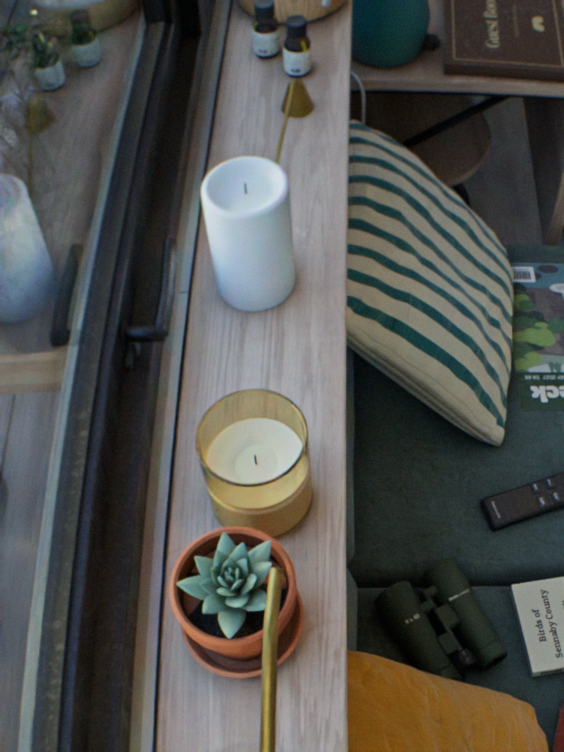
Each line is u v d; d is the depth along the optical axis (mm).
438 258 1303
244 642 659
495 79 1306
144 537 765
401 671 1038
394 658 1296
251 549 701
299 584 759
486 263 1396
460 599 1286
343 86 965
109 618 702
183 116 891
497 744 1108
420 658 1260
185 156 892
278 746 713
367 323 1188
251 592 670
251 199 756
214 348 832
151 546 762
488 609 1332
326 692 730
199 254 870
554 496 1376
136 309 801
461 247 1352
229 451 736
